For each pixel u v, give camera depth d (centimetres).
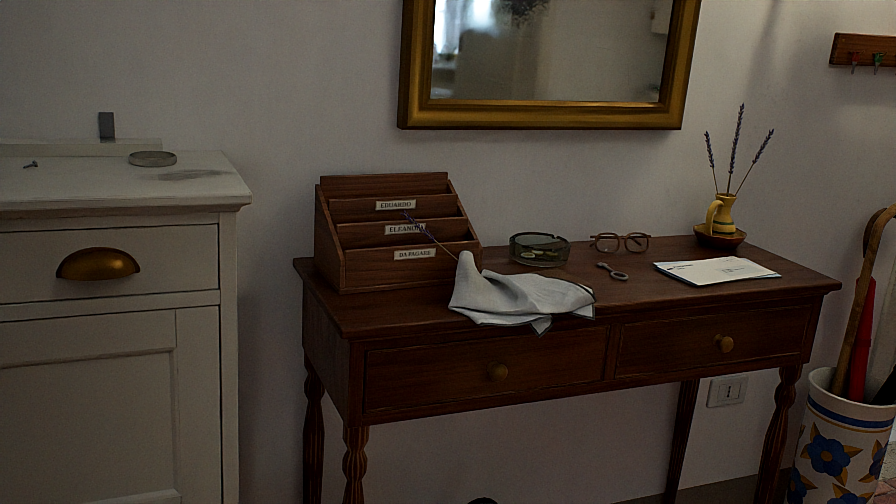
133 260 110.4
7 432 112.0
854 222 202.3
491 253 159.0
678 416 196.1
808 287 153.7
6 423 111.5
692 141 175.6
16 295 106.3
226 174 121.0
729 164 181.5
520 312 128.6
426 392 130.6
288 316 152.1
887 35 185.7
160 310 114.2
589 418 188.7
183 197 108.4
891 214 192.3
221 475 127.4
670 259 163.3
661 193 176.7
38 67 124.0
